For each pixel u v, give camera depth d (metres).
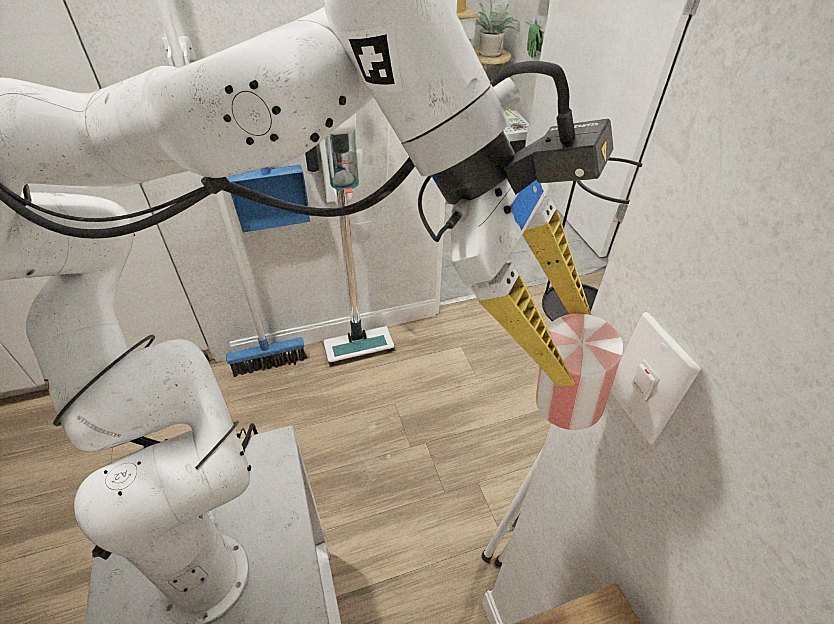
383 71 0.319
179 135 0.344
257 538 0.793
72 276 0.549
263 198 0.403
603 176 2.189
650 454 0.505
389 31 0.304
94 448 0.537
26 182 0.423
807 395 0.331
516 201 0.388
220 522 0.810
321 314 1.856
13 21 1.035
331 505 1.465
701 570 0.469
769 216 0.331
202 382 0.559
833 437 0.321
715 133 0.356
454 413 1.705
